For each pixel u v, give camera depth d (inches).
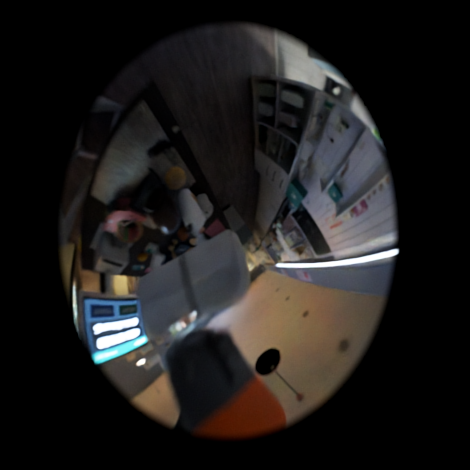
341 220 30.26
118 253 6.89
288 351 36.06
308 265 83.00
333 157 20.60
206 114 26.85
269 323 88.21
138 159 5.41
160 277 4.05
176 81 10.28
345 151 12.29
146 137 4.68
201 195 14.74
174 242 17.58
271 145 41.15
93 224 3.38
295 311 69.72
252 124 40.69
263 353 22.63
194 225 5.63
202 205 13.87
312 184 44.41
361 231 15.50
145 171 6.80
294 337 43.56
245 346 75.87
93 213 3.06
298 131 27.24
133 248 11.23
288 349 37.73
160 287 3.81
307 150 23.15
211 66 10.11
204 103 22.50
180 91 14.13
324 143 21.42
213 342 2.45
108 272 5.31
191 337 3.42
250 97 26.35
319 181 37.58
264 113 29.67
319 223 52.54
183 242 21.17
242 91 22.96
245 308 192.95
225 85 18.76
